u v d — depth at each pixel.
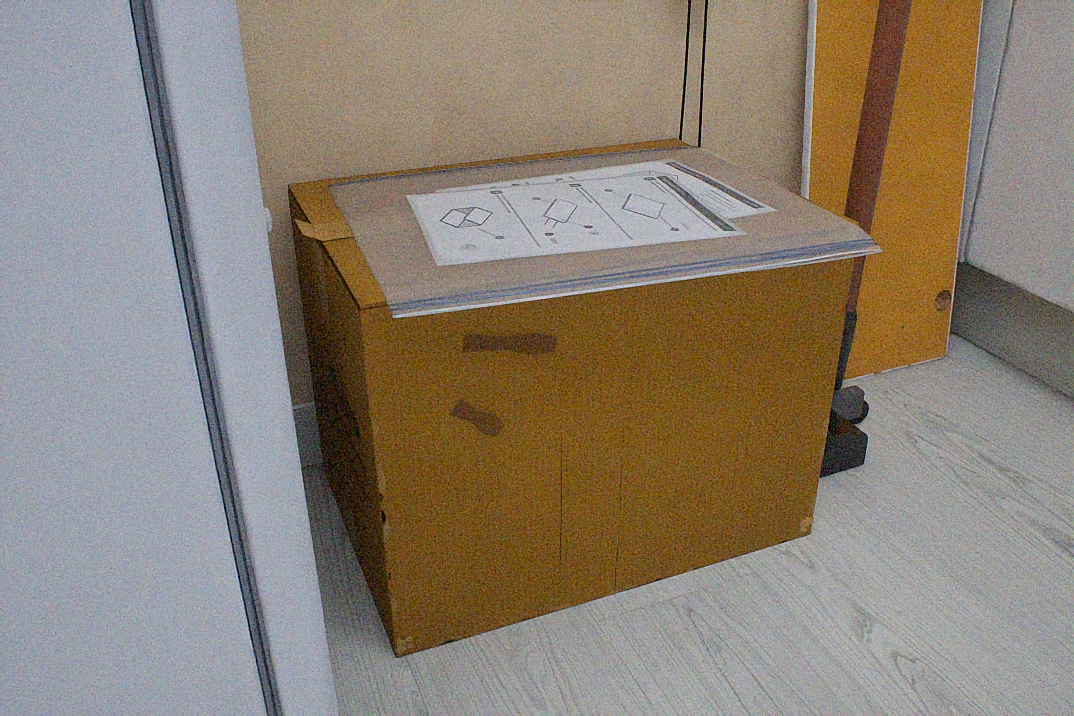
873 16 1.227
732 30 1.200
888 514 1.125
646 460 0.935
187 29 0.446
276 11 0.981
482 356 0.811
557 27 1.108
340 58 1.027
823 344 0.966
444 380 0.806
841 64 1.231
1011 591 0.999
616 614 0.978
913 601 0.989
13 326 0.472
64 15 0.423
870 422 1.315
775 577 1.027
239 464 0.560
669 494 0.969
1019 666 0.903
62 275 0.471
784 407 0.981
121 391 0.509
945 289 1.435
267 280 0.518
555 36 1.112
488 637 0.949
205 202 0.485
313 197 0.998
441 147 1.116
